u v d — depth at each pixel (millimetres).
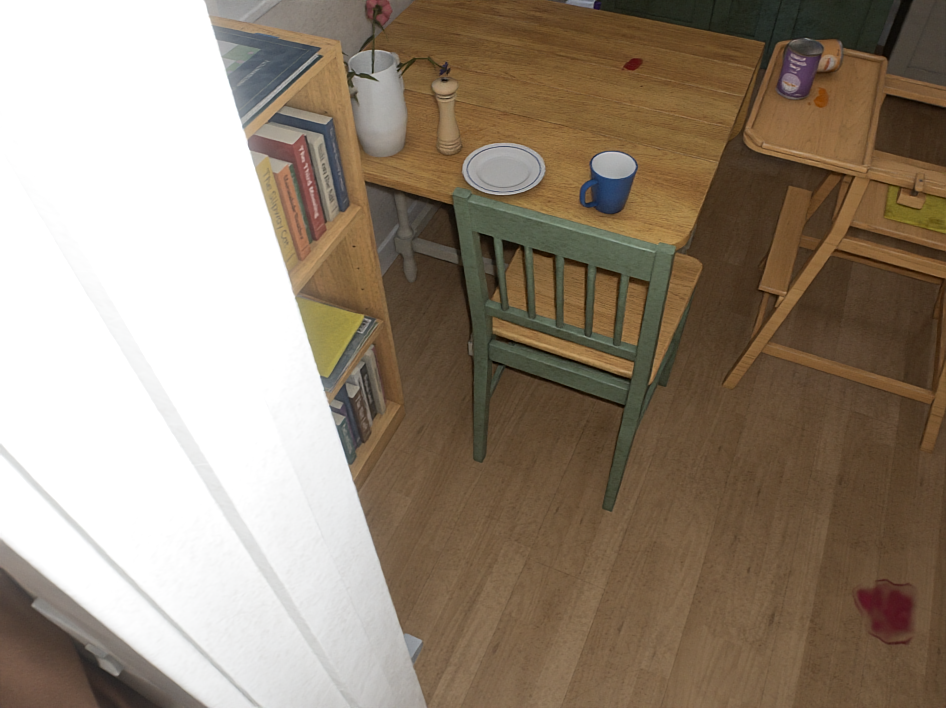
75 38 147
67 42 145
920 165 1775
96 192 164
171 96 192
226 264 235
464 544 1806
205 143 209
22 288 168
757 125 1585
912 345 2139
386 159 1546
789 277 1842
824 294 2273
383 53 1456
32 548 202
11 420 176
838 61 1660
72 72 149
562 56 1775
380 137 1501
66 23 144
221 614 301
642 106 1636
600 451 1955
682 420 2006
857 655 1606
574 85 1695
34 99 143
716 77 1702
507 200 1452
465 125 1611
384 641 533
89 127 157
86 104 154
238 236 236
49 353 181
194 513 261
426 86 1712
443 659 1637
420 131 1603
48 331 179
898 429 1963
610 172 1419
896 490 1852
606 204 1392
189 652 297
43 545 205
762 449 1941
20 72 138
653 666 1612
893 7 3055
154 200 182
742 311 2241
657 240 1369
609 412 2030
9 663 632
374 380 1840
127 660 332
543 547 1795
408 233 2195
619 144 1552
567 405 2049
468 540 1812
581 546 1793
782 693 1565
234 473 255
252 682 348
